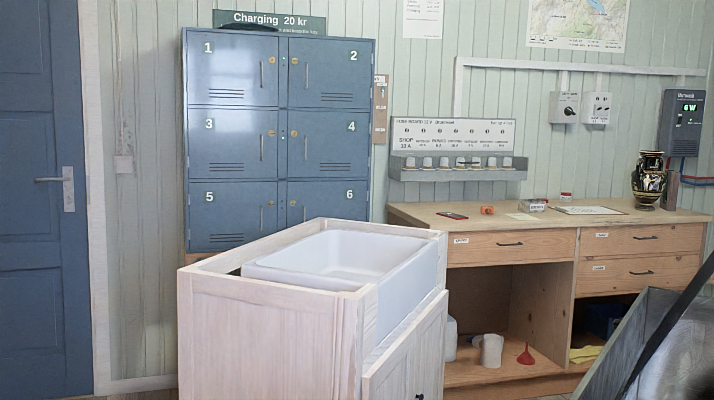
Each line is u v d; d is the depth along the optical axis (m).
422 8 2.995
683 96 3.422
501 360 3.025
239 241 2.592
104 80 2.633
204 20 2.712
